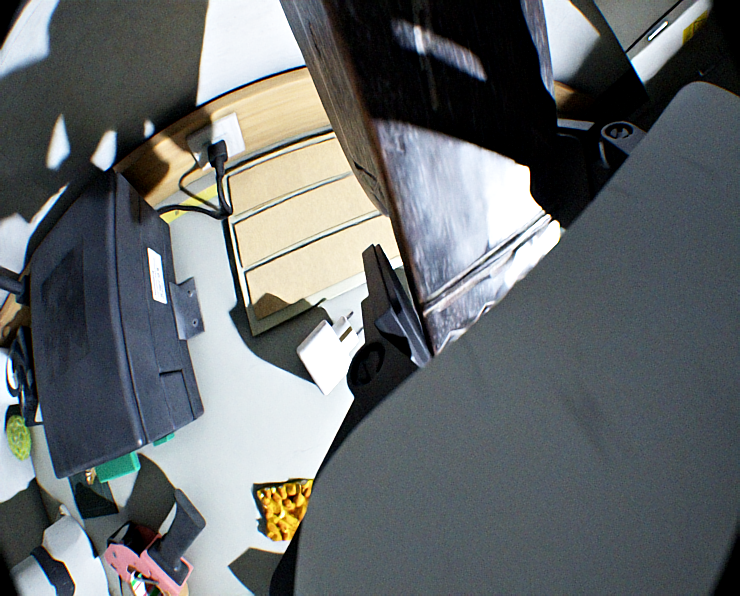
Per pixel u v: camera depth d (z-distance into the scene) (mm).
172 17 122
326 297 313
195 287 279
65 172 128
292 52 241
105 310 130
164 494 232
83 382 115
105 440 116
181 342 251
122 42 99
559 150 55
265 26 193
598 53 332
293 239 309
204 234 292
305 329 310
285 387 296
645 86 222
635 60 153
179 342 246
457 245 60
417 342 61
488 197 56
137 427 131
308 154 327
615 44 283
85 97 100
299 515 267
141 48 121
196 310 276
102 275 131
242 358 287
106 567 159
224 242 298
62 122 89
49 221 138
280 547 264
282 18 195
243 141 291
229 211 268
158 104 186
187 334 270
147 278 199
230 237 300
